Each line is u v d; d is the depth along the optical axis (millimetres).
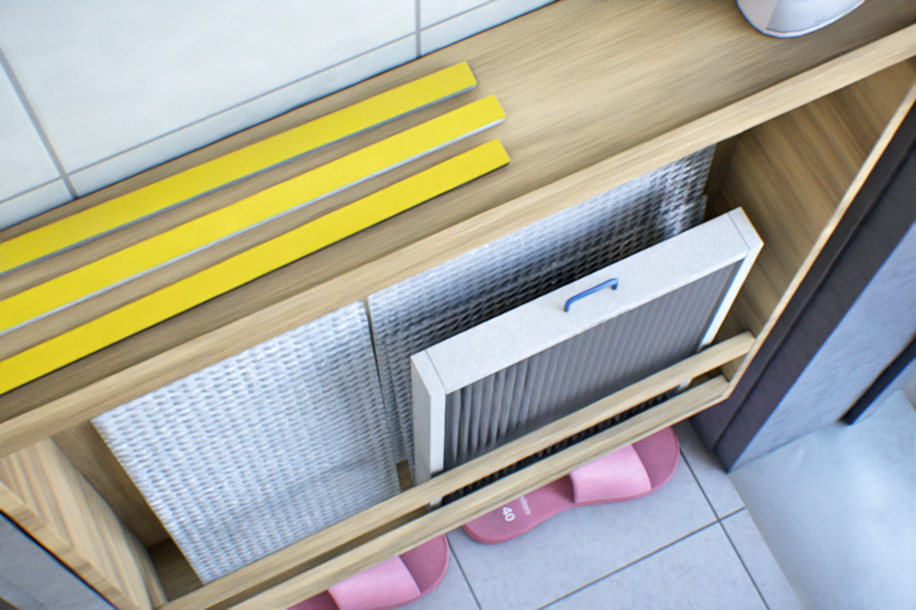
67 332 719
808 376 1382
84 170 728
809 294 1245
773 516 1675
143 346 716
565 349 1092
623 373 1250
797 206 1063
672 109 771
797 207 1063
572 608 1637
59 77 650
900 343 1456
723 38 788
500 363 1022
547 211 754
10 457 799
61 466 996
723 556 1662
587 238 1151
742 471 1695
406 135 756
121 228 739
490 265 1095
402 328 1109
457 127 758
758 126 1069
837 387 1515
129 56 661
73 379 709
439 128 758
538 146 761
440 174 747
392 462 1292
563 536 1669
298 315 722
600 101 772
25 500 786
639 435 1390
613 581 1650
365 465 1269
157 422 1031
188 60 685
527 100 772
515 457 1222
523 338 1029
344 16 714
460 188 751
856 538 1667
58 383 708
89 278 723
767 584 1650
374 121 759
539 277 1136
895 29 791
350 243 739
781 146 1046
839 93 933
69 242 730
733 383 1371
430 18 753
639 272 1050
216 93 722
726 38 788
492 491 1320
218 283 723
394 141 754
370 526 1200
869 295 1186
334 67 752
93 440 1044
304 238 733
